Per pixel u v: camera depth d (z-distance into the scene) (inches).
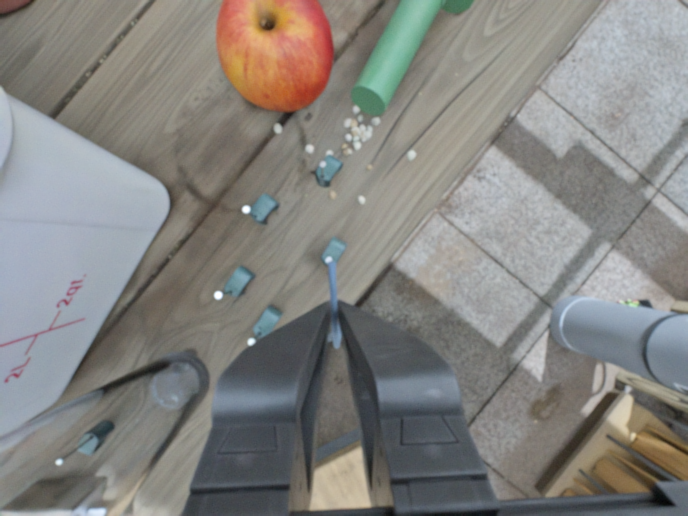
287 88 6.54
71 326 6.81
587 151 43.34
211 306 8.47
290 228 8.52
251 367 2.86
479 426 43.00
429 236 42.77
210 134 8.47
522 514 2.11
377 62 6.91
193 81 8.46
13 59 8.34
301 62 6.20
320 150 8.54
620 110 43.47
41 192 4.38
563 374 43.32
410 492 2.13
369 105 7.40
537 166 43.16
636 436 40.55
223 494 2.14
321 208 8.54
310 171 8.53
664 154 43.65
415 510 2.04
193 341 8.46
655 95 43.59
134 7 8.42
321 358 4.55
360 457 13.87
